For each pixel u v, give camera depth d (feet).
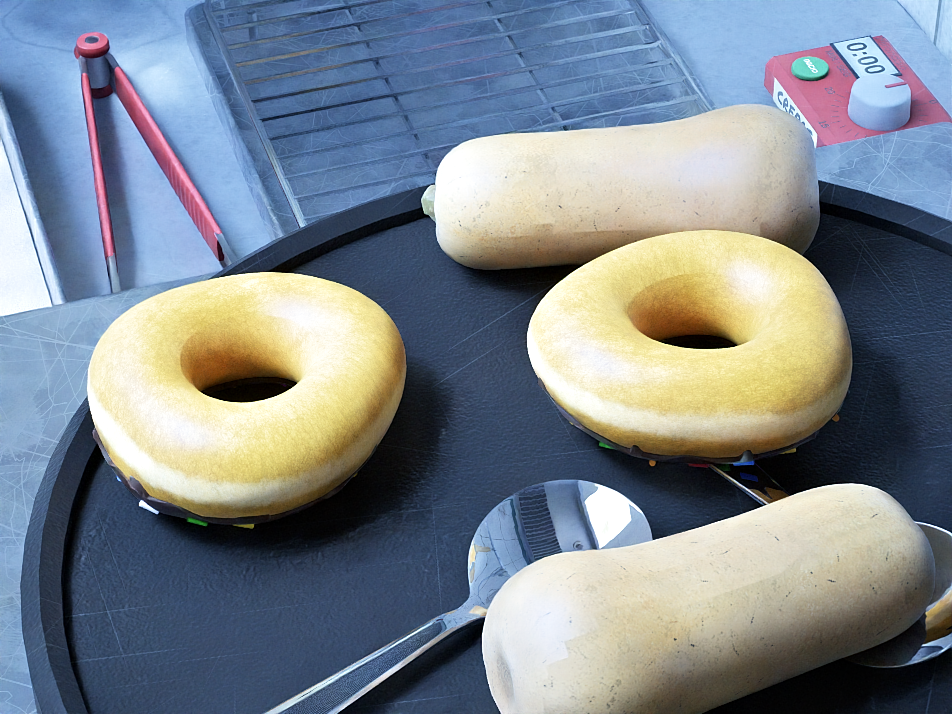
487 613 2.225
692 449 2.457
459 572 2.439
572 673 2.127
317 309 2.564
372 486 2.535
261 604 2.409
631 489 2.527
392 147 3.830
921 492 2.519
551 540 2.454
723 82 3.972
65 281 3.601
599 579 2.168
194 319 2.545
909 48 4.041
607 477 2.541
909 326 2.720
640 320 2.554
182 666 2.348
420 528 2.487
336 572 2.441
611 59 4.009
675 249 2.599
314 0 4.099
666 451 2.467
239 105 3.921
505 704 2.210
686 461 2.482
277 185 3.758
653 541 2.255
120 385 2.457
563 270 2.802
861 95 3.730
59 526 2.465
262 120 3.732
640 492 2.523
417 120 3.884
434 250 2.833
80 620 2.396
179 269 3.620
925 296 2.759
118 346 2.493
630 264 2.573
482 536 2.438
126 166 3.816
